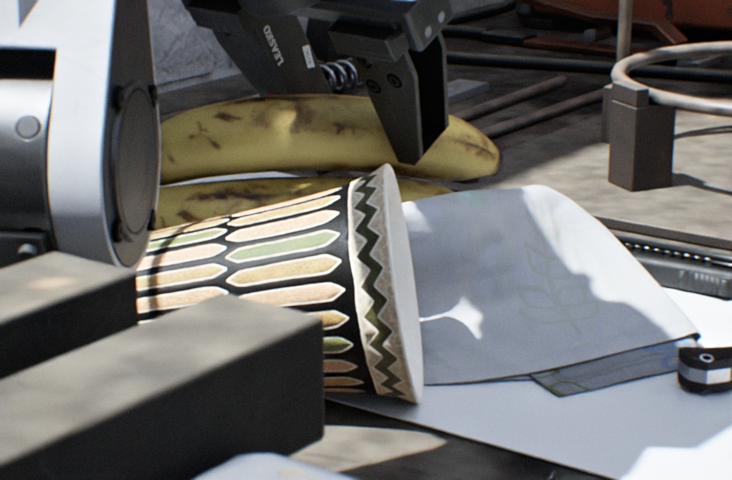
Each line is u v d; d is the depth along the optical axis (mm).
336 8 729
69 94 429
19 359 314
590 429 609
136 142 455
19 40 433
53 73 439
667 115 898
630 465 579
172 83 1234
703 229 835
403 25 708
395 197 654
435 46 745
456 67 1273
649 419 617
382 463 585
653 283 705
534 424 613
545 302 700
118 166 437
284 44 799
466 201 693
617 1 1376
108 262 443
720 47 1025
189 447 284
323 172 966
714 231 832
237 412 293
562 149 996
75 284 328
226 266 603
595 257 721
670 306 692
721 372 636
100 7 433
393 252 666
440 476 574
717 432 606
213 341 297
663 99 886
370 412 628
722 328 711
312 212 609
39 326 317
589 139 1020
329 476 279
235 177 954
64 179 428
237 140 779
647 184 905
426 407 628
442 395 640
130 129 448
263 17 785
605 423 614
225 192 786
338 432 610
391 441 603
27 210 435
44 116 432
